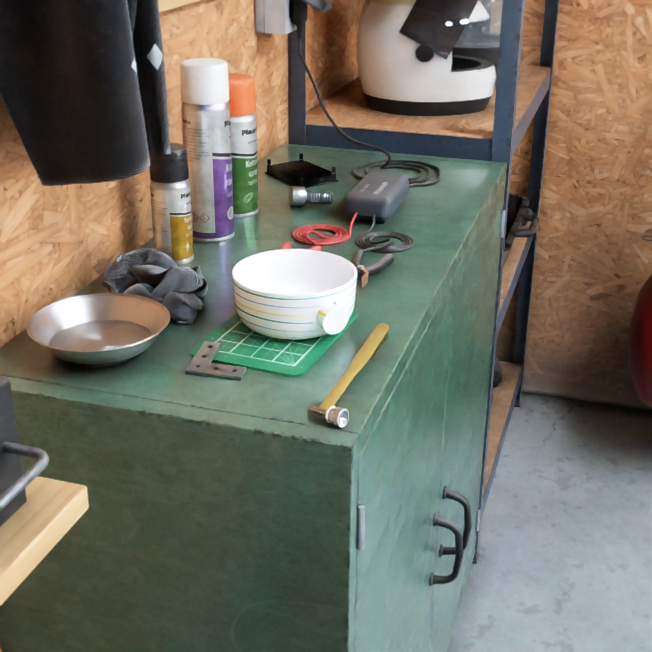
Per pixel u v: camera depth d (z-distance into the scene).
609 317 2.715
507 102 1.775
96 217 1.262
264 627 1.036
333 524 0.956
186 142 1.351
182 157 1.272
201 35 1.489
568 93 2.514
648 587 2.118
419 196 1.597
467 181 1.673
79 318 1.124
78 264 1.234
